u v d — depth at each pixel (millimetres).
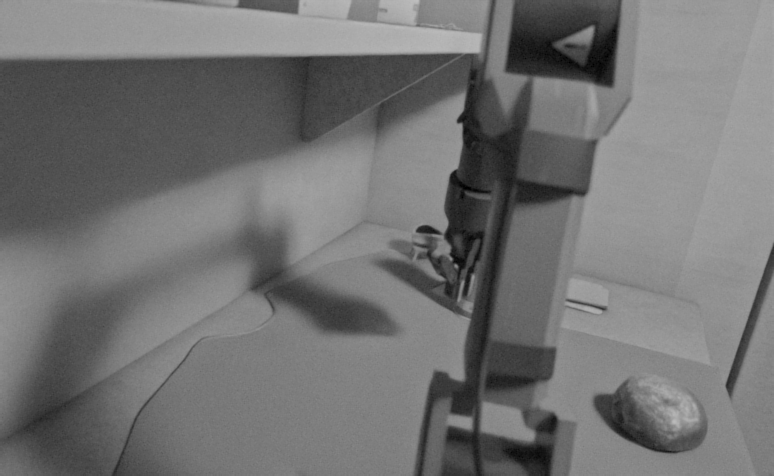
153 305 796
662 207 1154
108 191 679
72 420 659
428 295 1057
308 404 726
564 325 1005
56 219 623
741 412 1237
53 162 604
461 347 894
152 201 749
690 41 1078
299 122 1040
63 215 630
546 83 348
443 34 620
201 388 733
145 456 616
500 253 344
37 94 571
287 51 356
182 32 272
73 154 624
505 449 380
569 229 349
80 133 626
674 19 1081
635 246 1189
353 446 663
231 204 908
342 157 1235
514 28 374
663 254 1171
